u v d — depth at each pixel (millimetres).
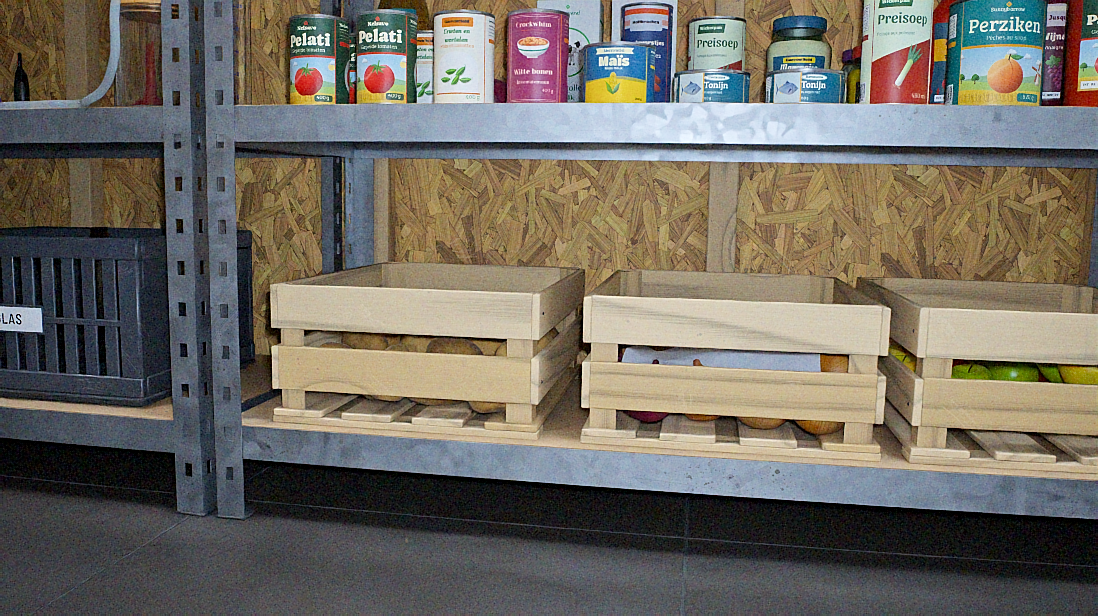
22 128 1073
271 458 1064
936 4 1313
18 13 1595
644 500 1180
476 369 1027
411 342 1174
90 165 1566
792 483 953
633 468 983
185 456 1083
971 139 878
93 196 1578
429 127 979
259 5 1508
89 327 1134
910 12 907
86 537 1011
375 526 1070
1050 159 1268
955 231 1348
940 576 944
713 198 1372
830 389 956
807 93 933
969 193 1337
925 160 1301
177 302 1060
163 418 1089
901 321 1015
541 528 1074
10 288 1150
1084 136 858
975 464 937
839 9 1340
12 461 1286
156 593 874
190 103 1026
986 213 1336
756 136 916
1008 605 874
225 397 1091
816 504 1171
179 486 1090
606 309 990
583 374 1004
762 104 911
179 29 1017
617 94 985
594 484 994
